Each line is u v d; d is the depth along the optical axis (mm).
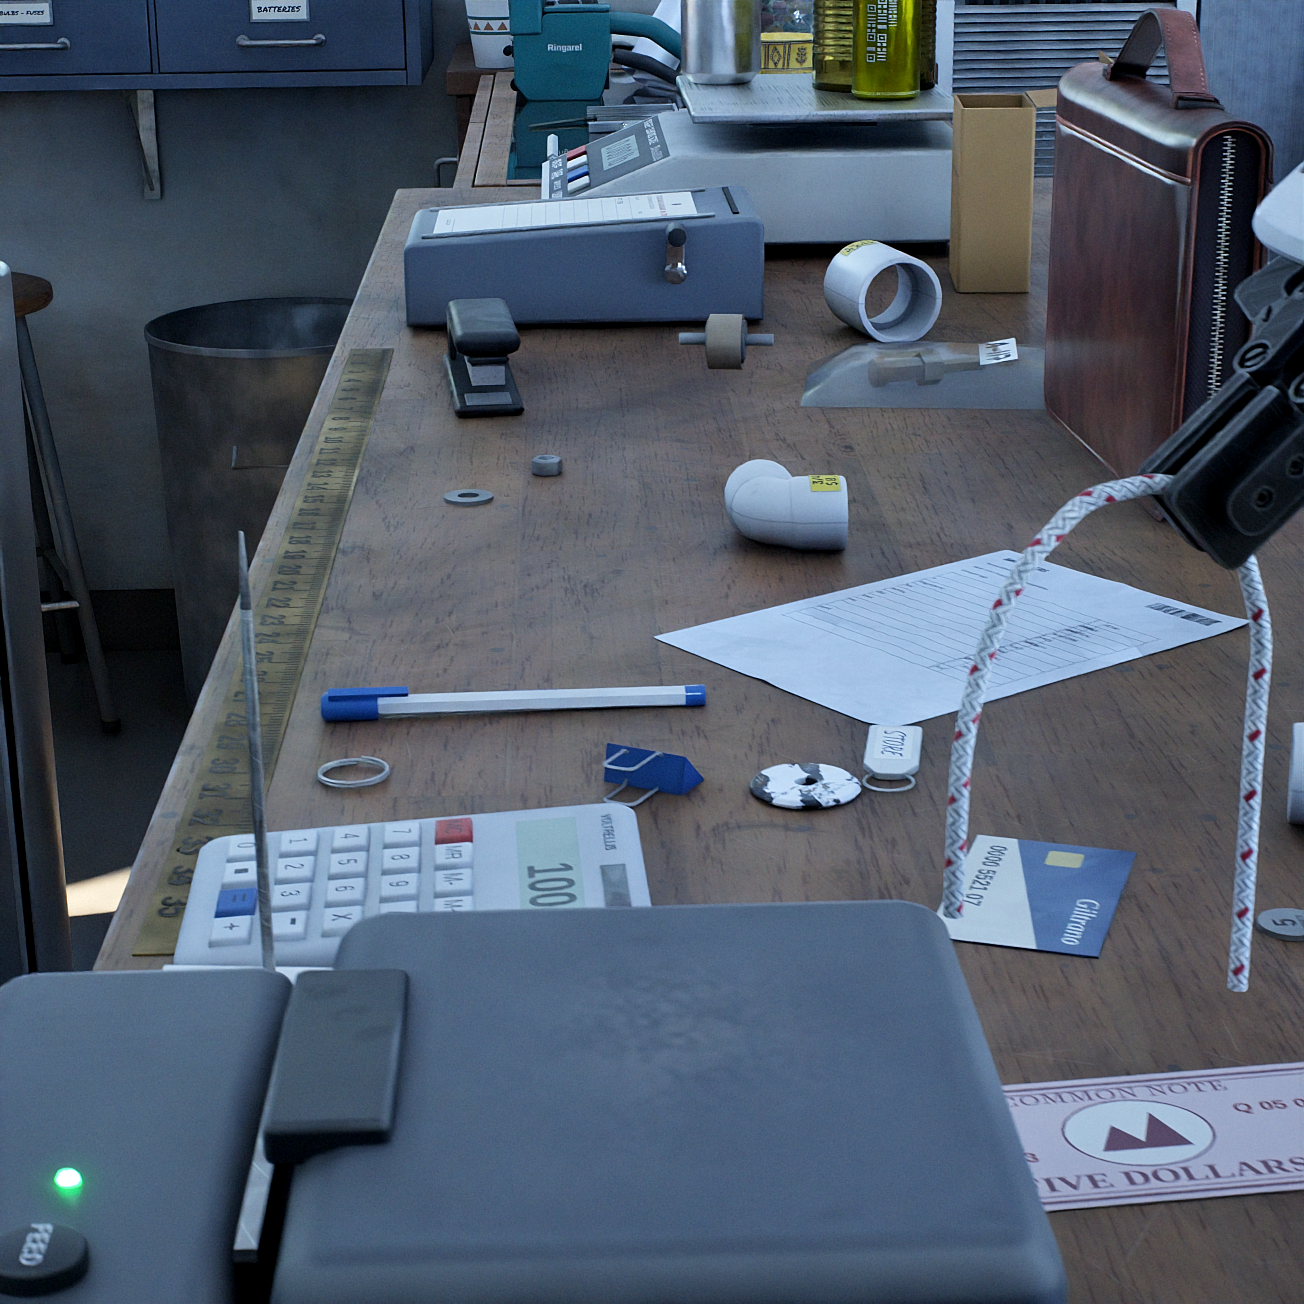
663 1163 411
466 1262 387
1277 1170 671
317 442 1434
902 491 1323
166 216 3807
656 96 3319
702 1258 387
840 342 1680
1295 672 1047
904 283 1721
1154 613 1121
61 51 3383
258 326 3817
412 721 1004
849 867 863
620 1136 420
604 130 2726
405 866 822
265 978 506
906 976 475
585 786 936
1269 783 931
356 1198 402
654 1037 453
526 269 1713
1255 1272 626
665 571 1192
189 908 809
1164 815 903
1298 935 804
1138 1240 640
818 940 490
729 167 1945
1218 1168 672
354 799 927
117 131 3766
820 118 1940
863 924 497
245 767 956
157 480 3933
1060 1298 390
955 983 476
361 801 925
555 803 921
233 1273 412
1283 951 797
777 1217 395
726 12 2091
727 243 1712
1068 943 803
